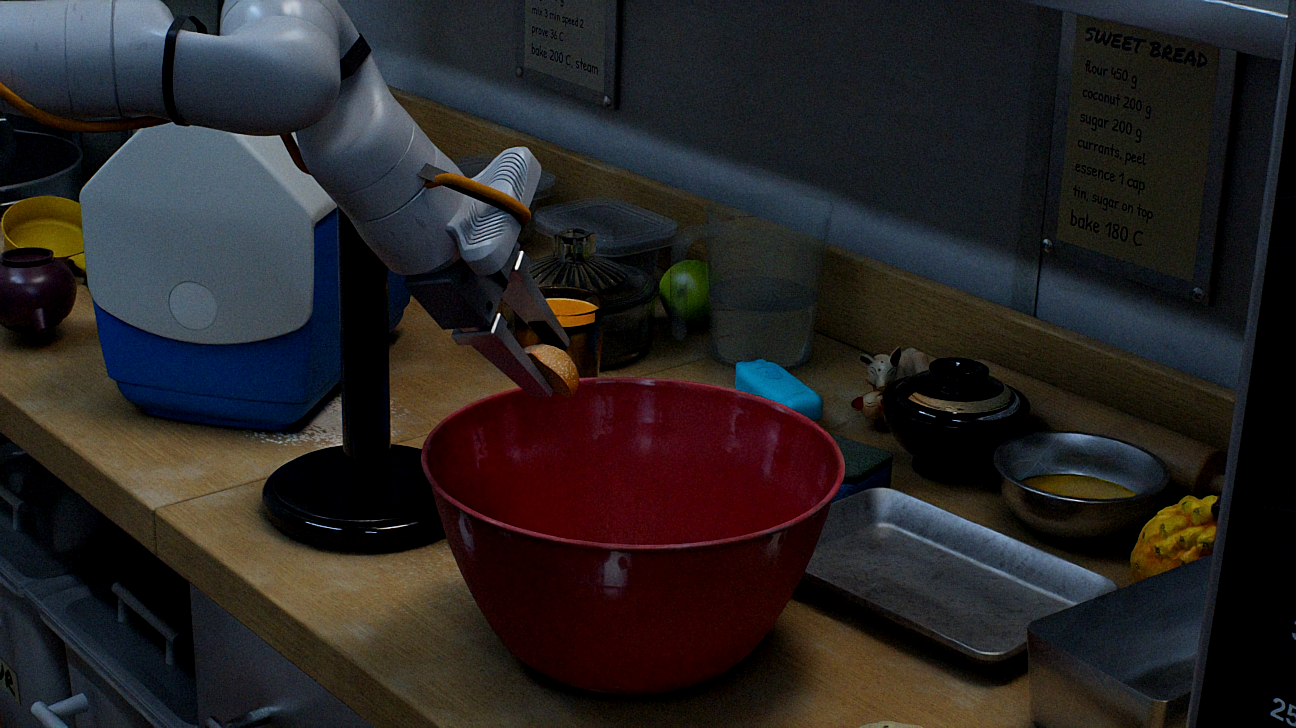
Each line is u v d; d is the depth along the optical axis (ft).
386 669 4.558
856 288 6.497
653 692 4.415
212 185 5.479
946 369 5.645
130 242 5.598
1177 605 4.628
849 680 4.572
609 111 7.557
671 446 4.937
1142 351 5.859
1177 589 4.614
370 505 5.168
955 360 5.654
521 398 4.843
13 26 3.727
